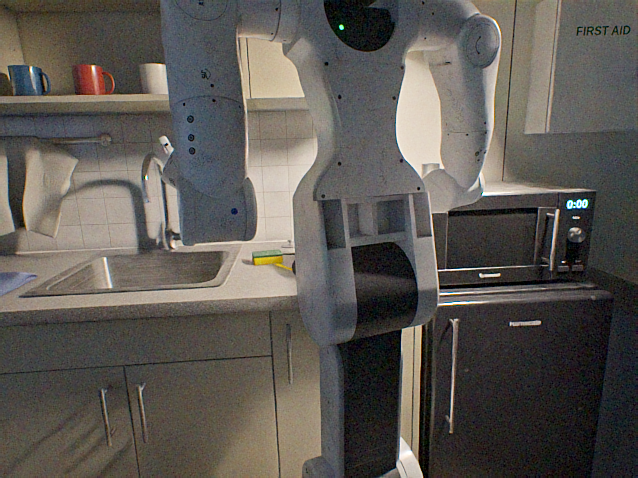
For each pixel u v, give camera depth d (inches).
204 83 18.28
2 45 50.38
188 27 18.86
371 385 26.99
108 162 58.71
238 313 41.48
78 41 54.26
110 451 43.84
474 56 27.05
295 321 42.14
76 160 56.69
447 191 30.74
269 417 44.38
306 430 45.08
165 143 36.46
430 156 62.41
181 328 41.38
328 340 23.75
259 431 44.67
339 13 23.53
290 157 60.45
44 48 54.16
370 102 23.82
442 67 28.26
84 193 59.41
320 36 22.37
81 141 55.18
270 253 51.09
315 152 60.56
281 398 43.98
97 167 58.75
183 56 18.60
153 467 44.66
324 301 23.18
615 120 57.19
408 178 25.20
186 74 18.40
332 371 26.94
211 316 41.33
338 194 23.49
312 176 24.31
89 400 42.36
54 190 56.16
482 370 45.06
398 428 29.33
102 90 48.93
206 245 61.41
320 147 25.95
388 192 24.74
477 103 27.66
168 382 42.58
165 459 44.55
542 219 45.60
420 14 24.70
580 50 54.74
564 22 53.80
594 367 46.03
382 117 24.19
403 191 25.13
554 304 43.92
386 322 24.63
